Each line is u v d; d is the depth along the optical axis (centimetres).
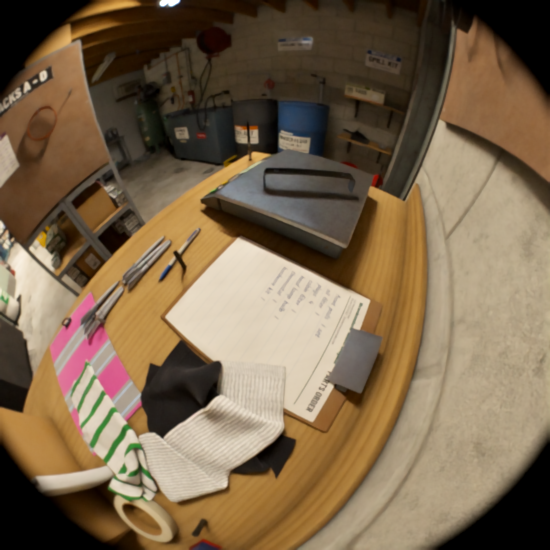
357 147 184.1
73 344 21.3
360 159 194.1
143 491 8.3
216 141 205.4
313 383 21.8
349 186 37.0
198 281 31.0
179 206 44.7
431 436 6.9
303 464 15.1
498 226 8.7
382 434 11.7
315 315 27.7
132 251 35.8
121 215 121.2
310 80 141.2
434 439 6.4
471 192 14.5
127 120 238.5
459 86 10.1
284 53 119.7
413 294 23.4
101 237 147.0
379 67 91.0
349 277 32.1
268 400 20.2
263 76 156.9
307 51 108.8
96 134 59.7
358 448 12.9
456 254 16.5
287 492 12.1
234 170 55.7
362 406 19.5
